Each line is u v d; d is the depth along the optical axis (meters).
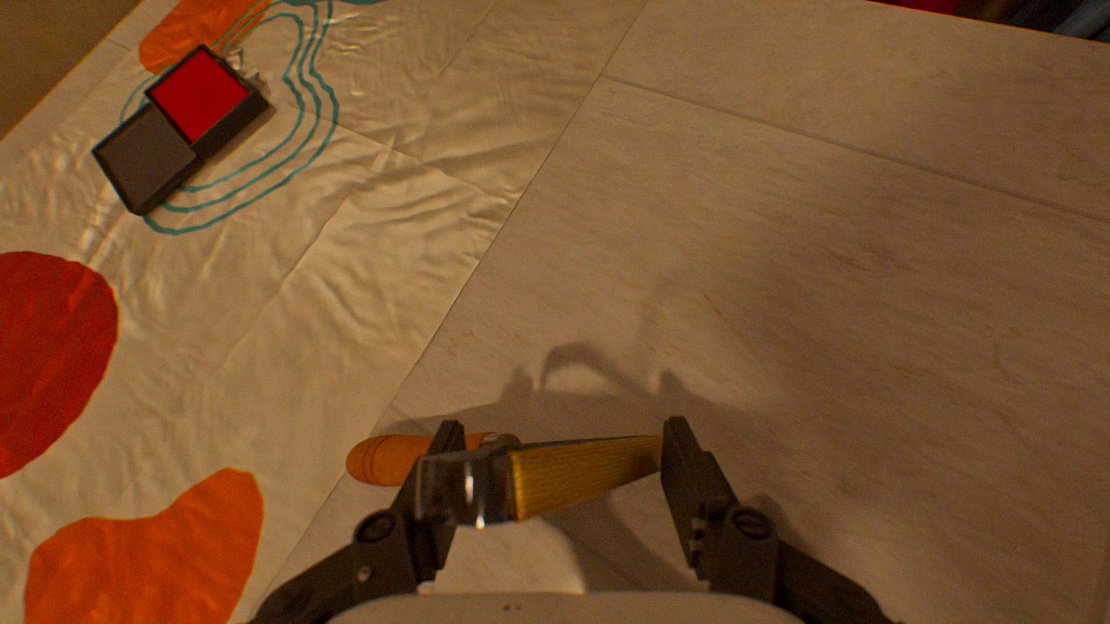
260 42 0.358
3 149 0.381
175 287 0.282
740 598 0.071
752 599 0.073
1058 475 0.162
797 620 0.068
